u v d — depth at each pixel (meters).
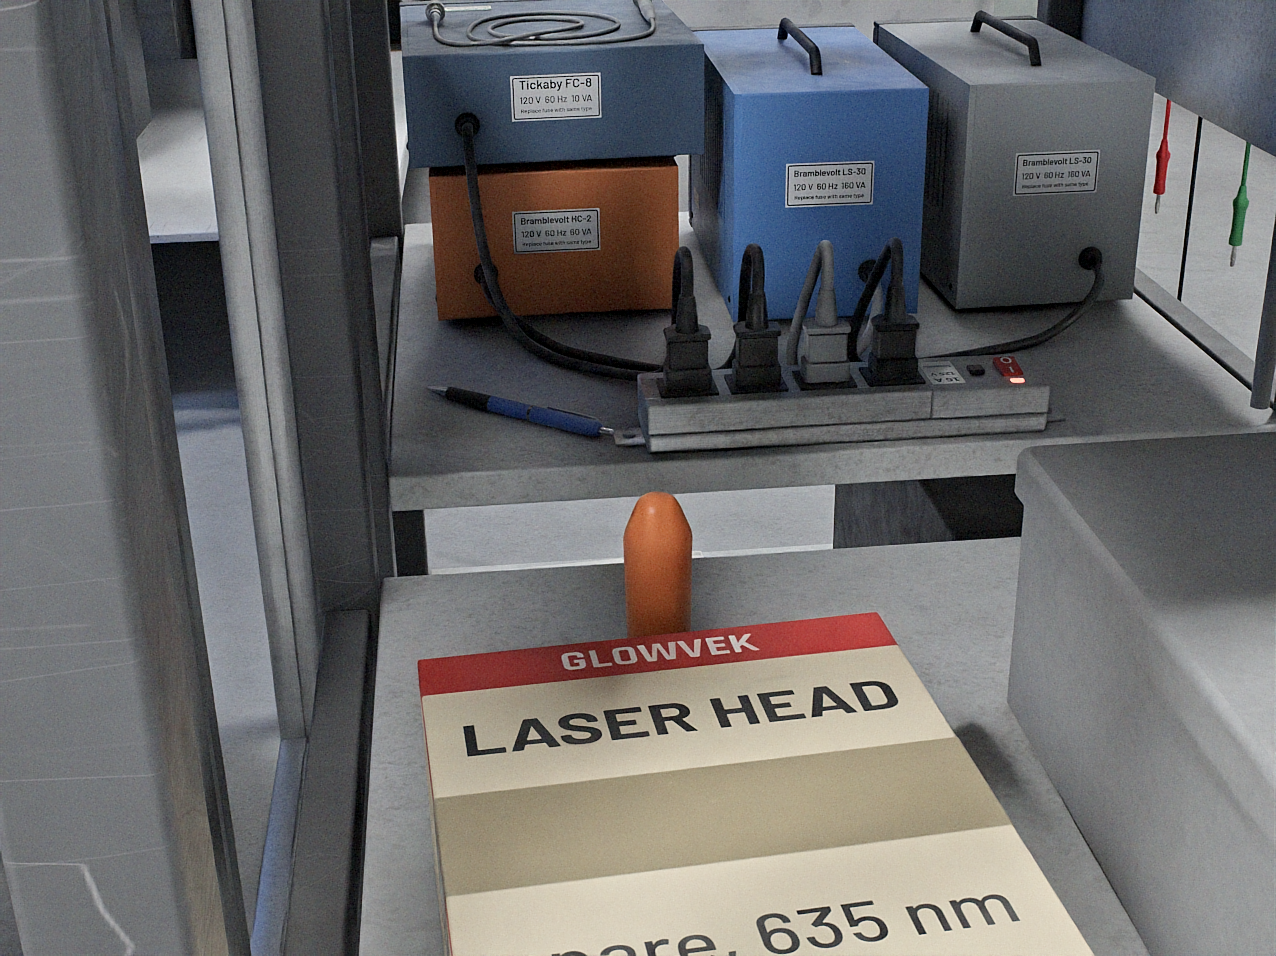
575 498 0.971
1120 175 1.155
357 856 0.666
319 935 0.598
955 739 0.543
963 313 1.194
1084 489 0.642
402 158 2.441
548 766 0.534
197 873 0.297
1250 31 1.091
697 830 0.501
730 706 0.564
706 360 0.975
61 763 0.272
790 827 0.502
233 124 1.027
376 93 1.347
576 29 1.174
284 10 0.698
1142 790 0.576
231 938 0.674
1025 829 0.647
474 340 1.158
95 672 0.266
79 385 0.246
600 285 1.177
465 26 1.193
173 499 0.615
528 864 0.488
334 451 0.782
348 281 0.752
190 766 0.297
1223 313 2.445
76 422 0.248
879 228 1.145
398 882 0.623
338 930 0.600
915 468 0.987
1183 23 1.192
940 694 0.736
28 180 0.233
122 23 2.502
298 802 1.145
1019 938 0.455
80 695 0.267
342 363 0.764
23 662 0.264
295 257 0.742
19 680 0.265
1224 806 0.511
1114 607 0.582
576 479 0.966
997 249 1.166
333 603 0.814
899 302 0.976
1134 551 0.595
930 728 0.550
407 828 0.654
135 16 2.594
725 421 0.972
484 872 0.485
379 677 0.756
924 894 0.473
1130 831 0.589
